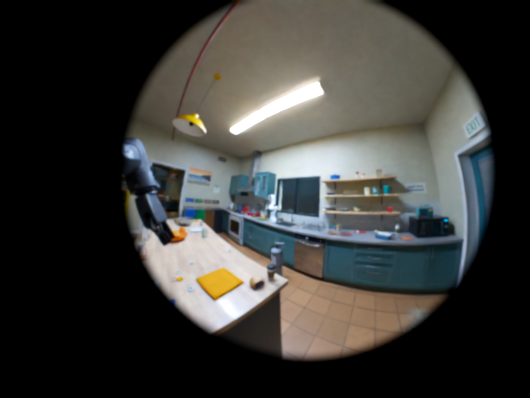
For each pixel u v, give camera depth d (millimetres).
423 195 1590
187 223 1200
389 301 930
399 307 783
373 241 1365
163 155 2121
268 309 441
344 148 2568
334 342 526
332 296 1209
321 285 1470
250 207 3687
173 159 2392
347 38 774
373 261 1309
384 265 1224
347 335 587
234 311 313
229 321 252
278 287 556
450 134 1047
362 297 1118
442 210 1315
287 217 2875
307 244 1781
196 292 335
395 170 1944
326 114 2058
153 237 607
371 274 1267
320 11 548
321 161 2783
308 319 825
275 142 3287
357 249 1465
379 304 926
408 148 1880
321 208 2502
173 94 1183
